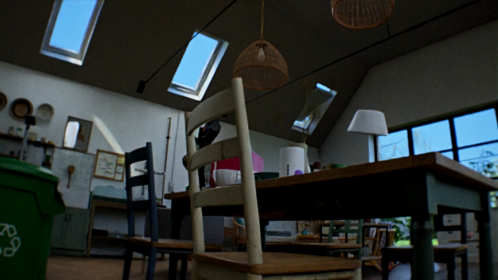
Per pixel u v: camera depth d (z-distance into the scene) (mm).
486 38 5188
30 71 4353
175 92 5686
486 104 5126
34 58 4307
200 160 973
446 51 5841
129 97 5324
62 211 1523
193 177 1068
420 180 859
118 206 4380
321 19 5740
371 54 6762
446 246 1512
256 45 2467
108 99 5085
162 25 4920
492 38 5091
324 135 7922
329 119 7685
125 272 1619
